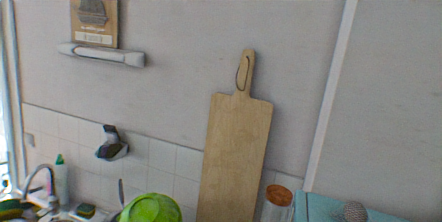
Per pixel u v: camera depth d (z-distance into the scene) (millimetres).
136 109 1136
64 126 1320
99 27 1084
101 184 1310
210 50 951
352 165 669
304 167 915
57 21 1197
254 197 951
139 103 1123
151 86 1081
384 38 586
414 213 639
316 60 827
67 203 1370
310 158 863
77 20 1120
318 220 552
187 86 1018
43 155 1435
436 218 624
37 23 1247
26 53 1320
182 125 1065
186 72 1007
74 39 1150
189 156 1076
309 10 804
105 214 1321
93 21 1089
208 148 987
